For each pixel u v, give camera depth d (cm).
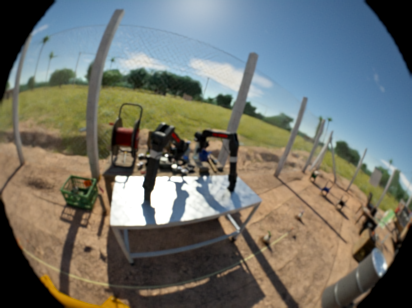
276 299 51.1
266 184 265.1
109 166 85.8
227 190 101.2
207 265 87.8
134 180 79.2
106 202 111.9
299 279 68.2
